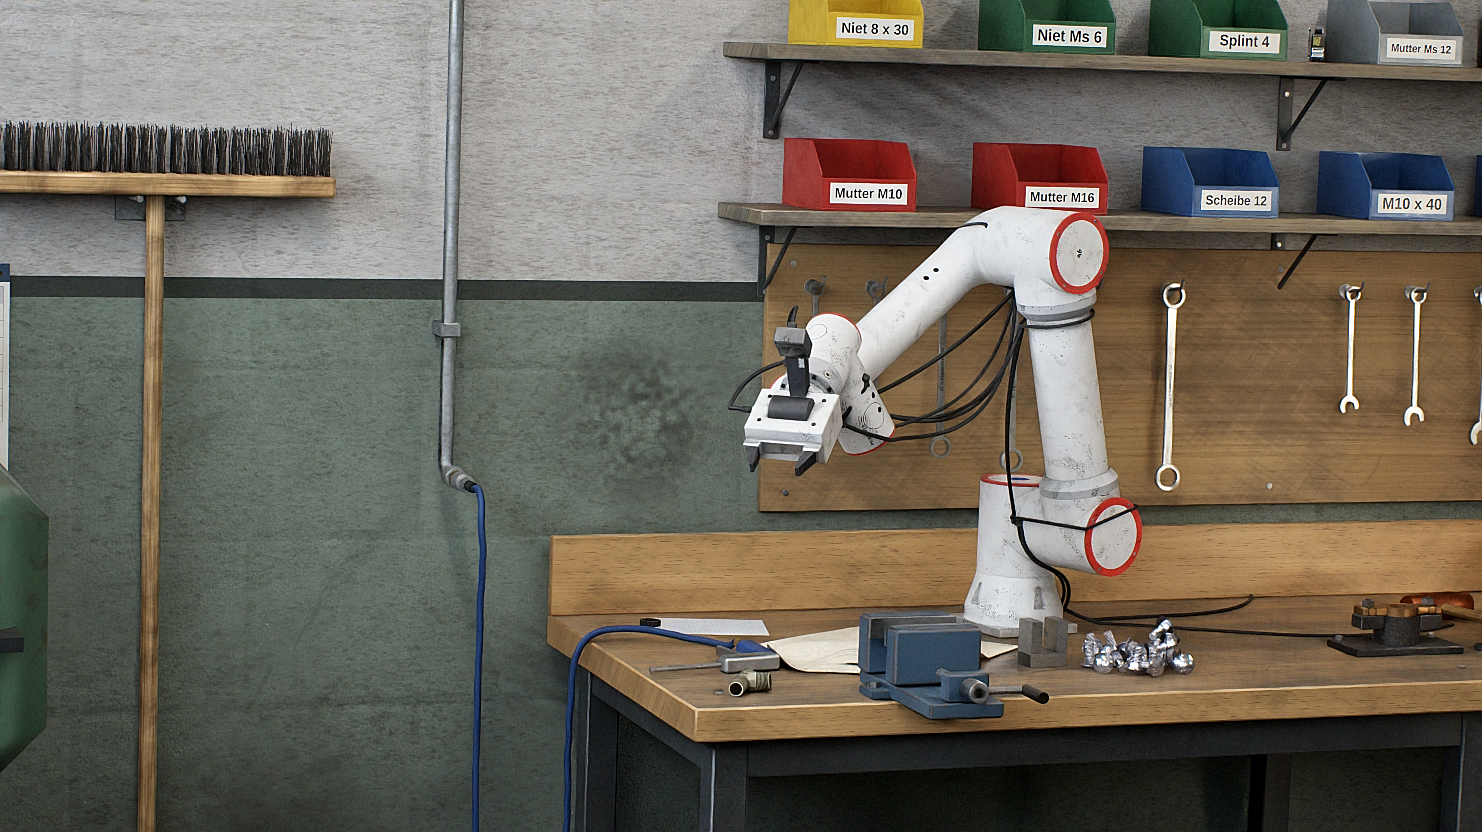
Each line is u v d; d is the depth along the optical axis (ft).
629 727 16.305
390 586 15.812
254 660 15.634
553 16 15.740
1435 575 17.625
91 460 15.262
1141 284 16.887
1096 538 15.479
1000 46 16.141
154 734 15.319
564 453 16.022
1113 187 16.827
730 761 14.130
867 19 15.603
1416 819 17.884
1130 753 14.791
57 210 15.073
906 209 15.785
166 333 15.307
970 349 16.614
